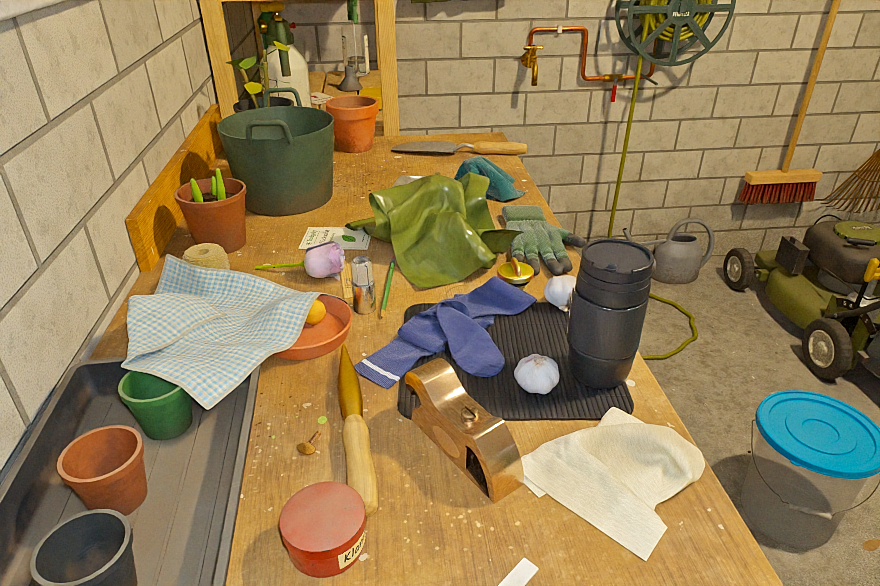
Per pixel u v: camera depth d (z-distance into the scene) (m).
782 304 2.307
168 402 0.634
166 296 0.787
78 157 0.804
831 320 2.027
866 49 2.382
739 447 1.823
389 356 0.784
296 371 0.769
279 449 0.659
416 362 0.777
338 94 1.888
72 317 0.764
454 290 0.929
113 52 0.934
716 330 2.321
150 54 1.089
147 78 1.067
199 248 0.915
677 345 2.243
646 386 0.743
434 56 2.228
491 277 0.960
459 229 0.930
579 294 0.691
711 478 0.624
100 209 0.858
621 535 0.565
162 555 0.546
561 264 0.958
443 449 0.648
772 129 2.515
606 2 2.194
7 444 0.622
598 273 0.654
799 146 2.567
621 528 0.569
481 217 1.007
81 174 0.810
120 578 0.487
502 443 0.596
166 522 0.577
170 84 1.186
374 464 0.641
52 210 0.733
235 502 0.539
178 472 0.628
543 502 0.599
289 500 0.551
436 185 0.983
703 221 2.518
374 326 0.850
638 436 0.643
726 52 2.331
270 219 1.140
